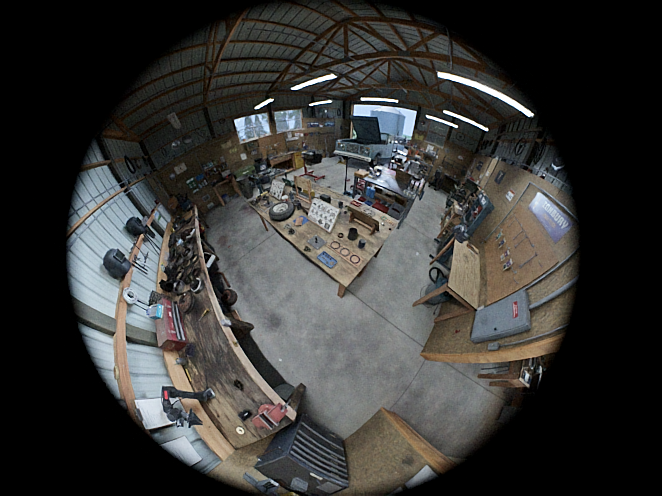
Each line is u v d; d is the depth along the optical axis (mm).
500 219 873
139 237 773
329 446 383
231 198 4108
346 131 6111
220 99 1716
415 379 1039
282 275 2222
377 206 3078
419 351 1299
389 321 1666
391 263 2287
